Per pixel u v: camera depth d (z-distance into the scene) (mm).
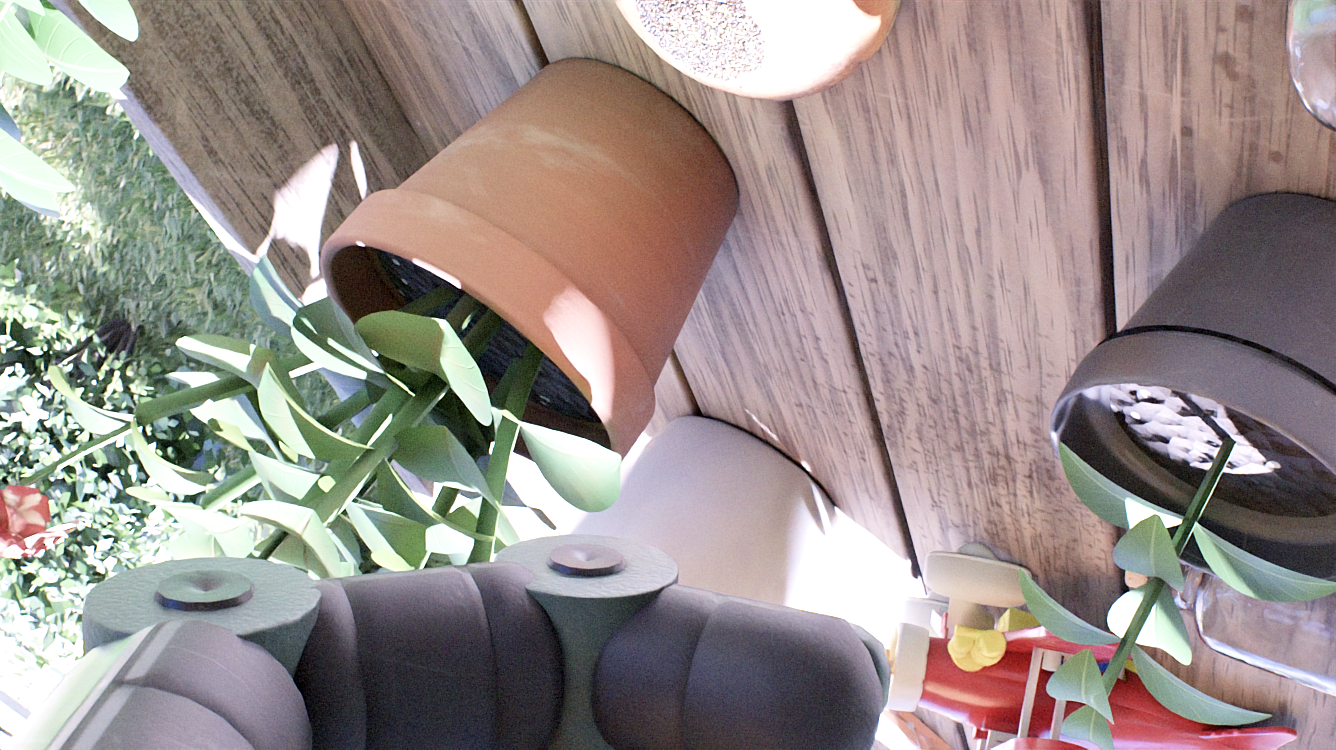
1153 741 646
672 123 514
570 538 106
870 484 680
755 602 97
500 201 482
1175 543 371
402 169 664
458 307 505
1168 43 374
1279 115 373
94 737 71
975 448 598
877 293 547
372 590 93
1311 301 363
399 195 487
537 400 562
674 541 669
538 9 523
